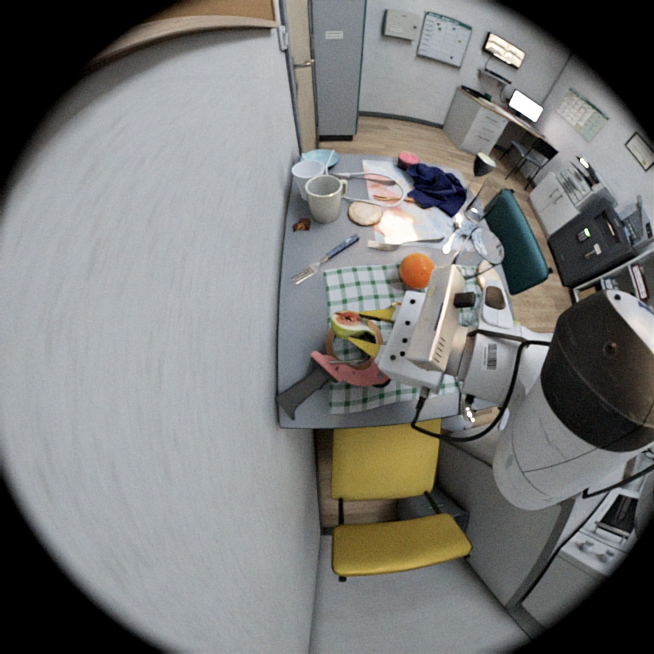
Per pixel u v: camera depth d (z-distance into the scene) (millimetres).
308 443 779
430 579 400
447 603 227
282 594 171
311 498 705
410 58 764
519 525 298
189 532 84
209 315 181
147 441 84
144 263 92
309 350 406
